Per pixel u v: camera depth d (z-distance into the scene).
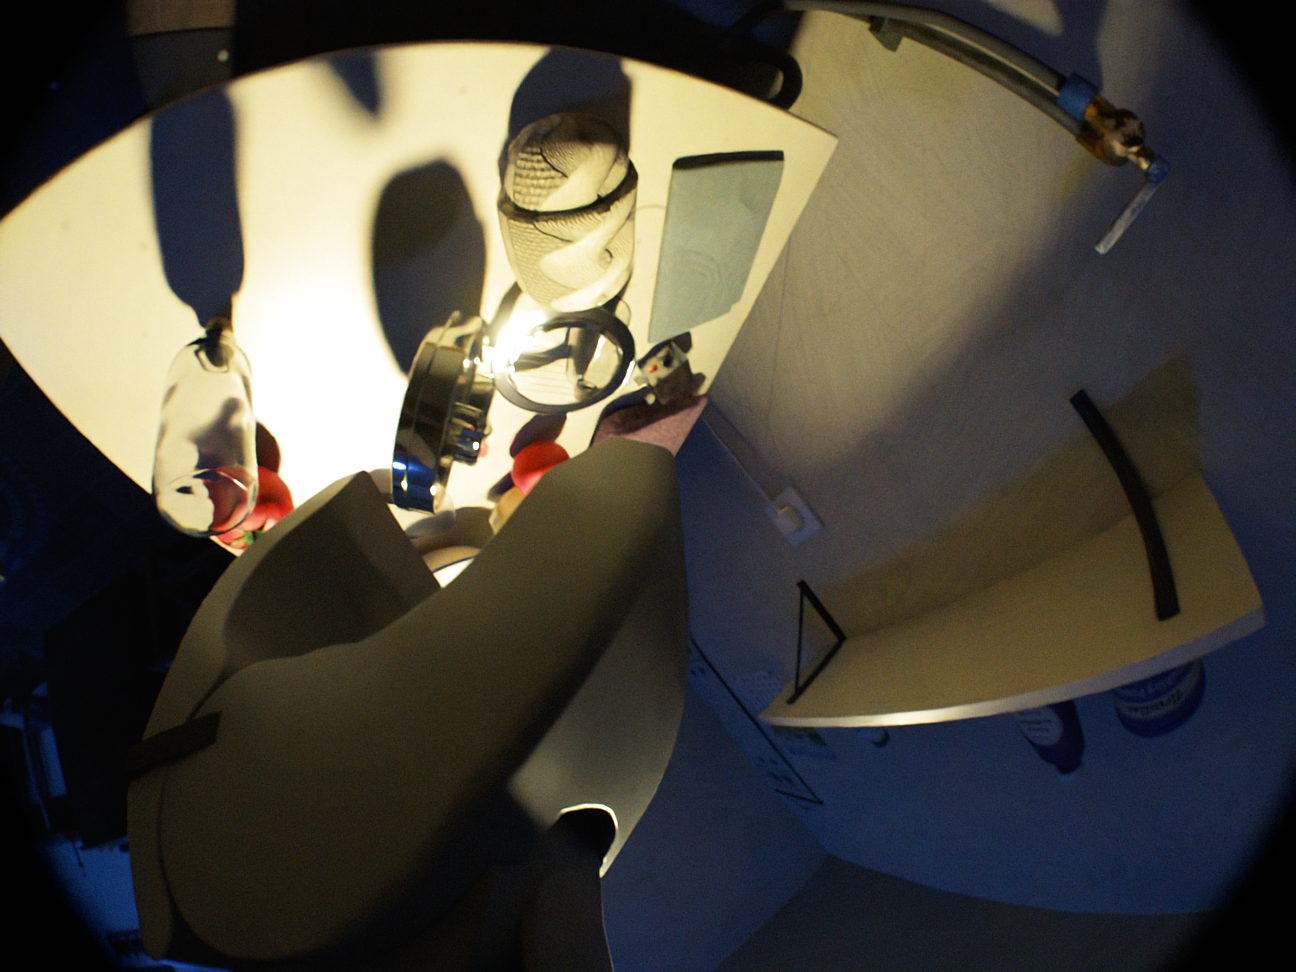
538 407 0.282
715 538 0.814
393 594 0.099
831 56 0.238
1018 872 0.328
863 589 0.538
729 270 0.310
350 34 0.285
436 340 0.142
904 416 0.393
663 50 0.321
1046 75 0.081
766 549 0.694
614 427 0.395
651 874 0.905
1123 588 0.157
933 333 0.325
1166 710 0.095
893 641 0.457
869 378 0.411
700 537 0.860
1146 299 0.132
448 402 0.141
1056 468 0.259
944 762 0.480
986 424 0.313
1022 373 0.262
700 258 0.274
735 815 1.079
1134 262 0.129
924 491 0.404
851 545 0.530
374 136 0.094
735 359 0.571
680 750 1.181
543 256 0.150
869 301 0.369
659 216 0.227
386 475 0.258
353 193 0.107
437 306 0.185
